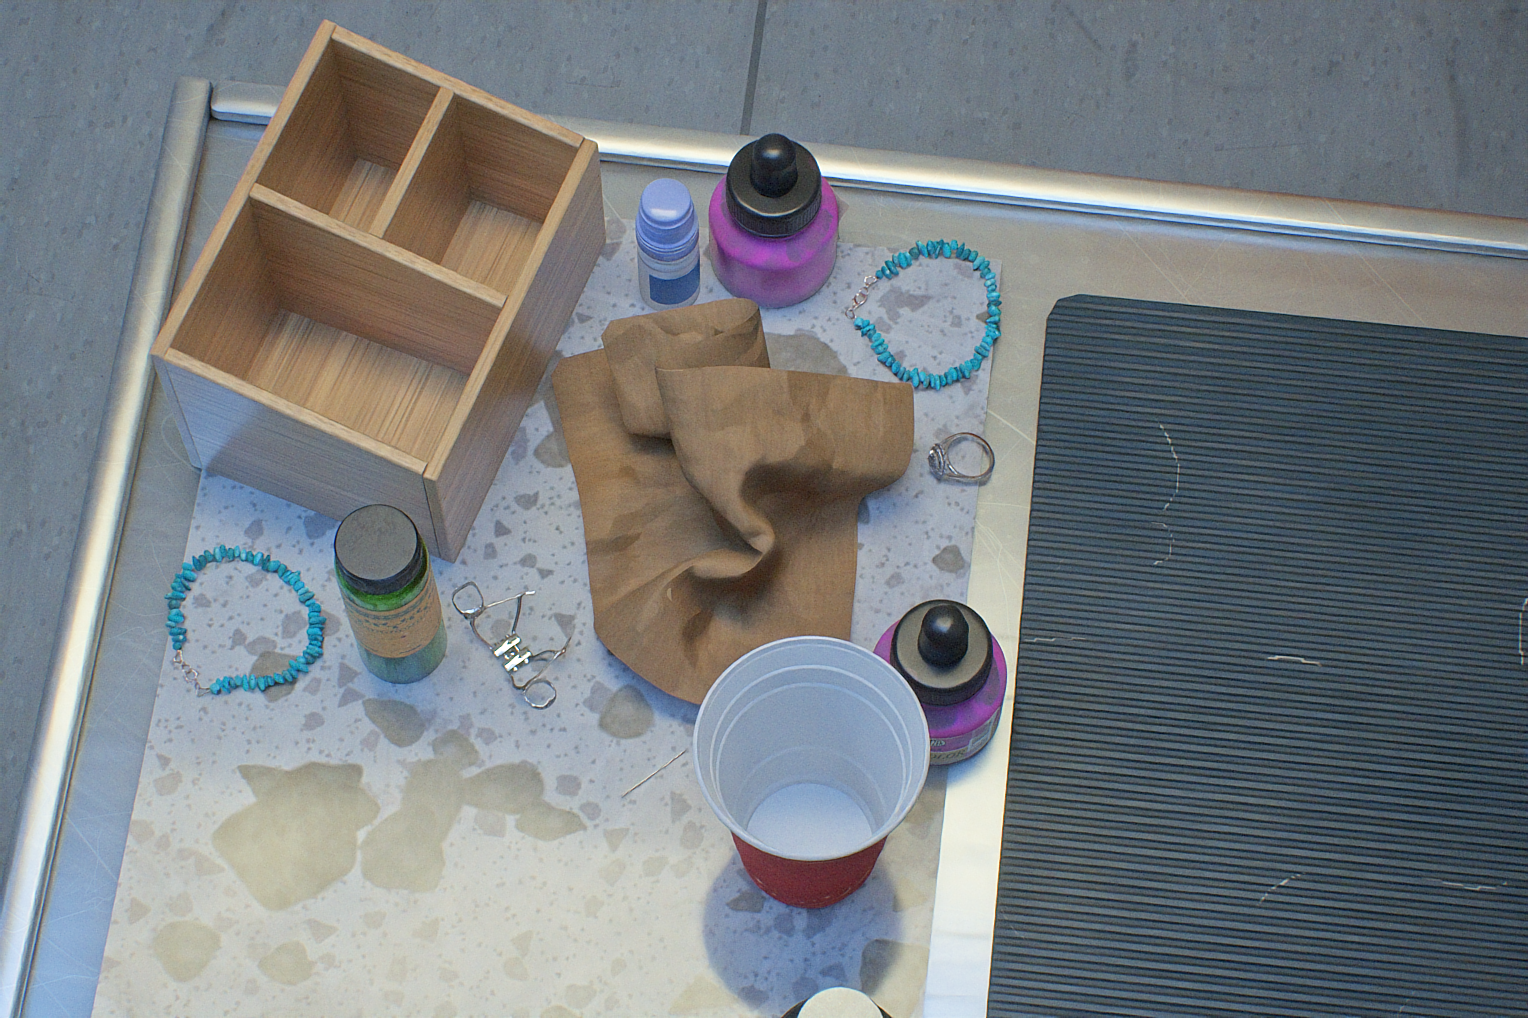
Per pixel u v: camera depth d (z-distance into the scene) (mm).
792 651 1169
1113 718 1264
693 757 1149
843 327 1332
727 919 1239
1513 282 1341
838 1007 1093
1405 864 1241
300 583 1287
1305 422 1311
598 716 1270
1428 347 1323
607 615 1264
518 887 1244
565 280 1303
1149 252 1347
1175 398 1316
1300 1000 1222
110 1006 1228
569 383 1315
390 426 1310
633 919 1239
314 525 1301
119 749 1269
